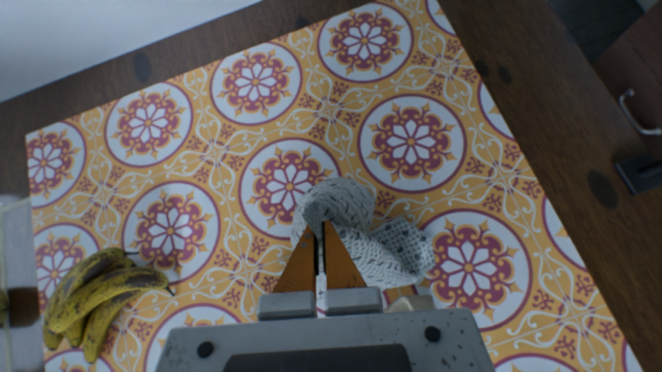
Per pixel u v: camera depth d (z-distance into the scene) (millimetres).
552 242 566
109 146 717
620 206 568
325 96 687
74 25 677
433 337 128
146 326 608
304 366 113
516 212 585
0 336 637
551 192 588
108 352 604
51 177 714
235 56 739
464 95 653
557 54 653
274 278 604
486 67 664
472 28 690
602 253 553
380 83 680
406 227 587
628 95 950
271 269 609
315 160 654
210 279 617
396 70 684
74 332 563
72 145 729
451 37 689
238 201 650
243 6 771
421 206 607
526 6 689
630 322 523
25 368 615
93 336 580
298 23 743
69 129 741
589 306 535
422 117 651
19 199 710
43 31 666
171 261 635
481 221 588
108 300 589
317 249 189
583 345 522
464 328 132
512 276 559
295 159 659
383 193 621
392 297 573
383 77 683
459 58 675
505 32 679
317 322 139
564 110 623
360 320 138
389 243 593
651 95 900
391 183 624
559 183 590
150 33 754
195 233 644
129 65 768
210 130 698
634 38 889
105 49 752
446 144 631
